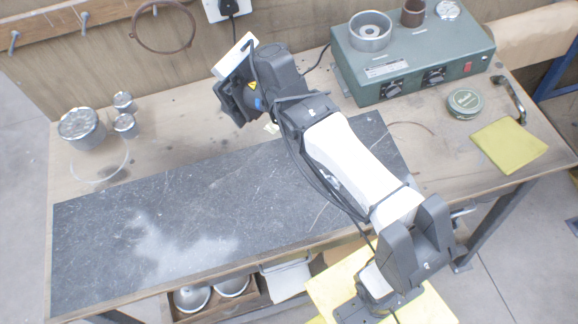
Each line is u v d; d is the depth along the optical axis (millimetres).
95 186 1100
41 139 2359
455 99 1083
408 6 1153
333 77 1210
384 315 863
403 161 1041
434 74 1093
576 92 1789
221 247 973
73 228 1040
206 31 1132
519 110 1053
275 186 1042
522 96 1107
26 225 2079
